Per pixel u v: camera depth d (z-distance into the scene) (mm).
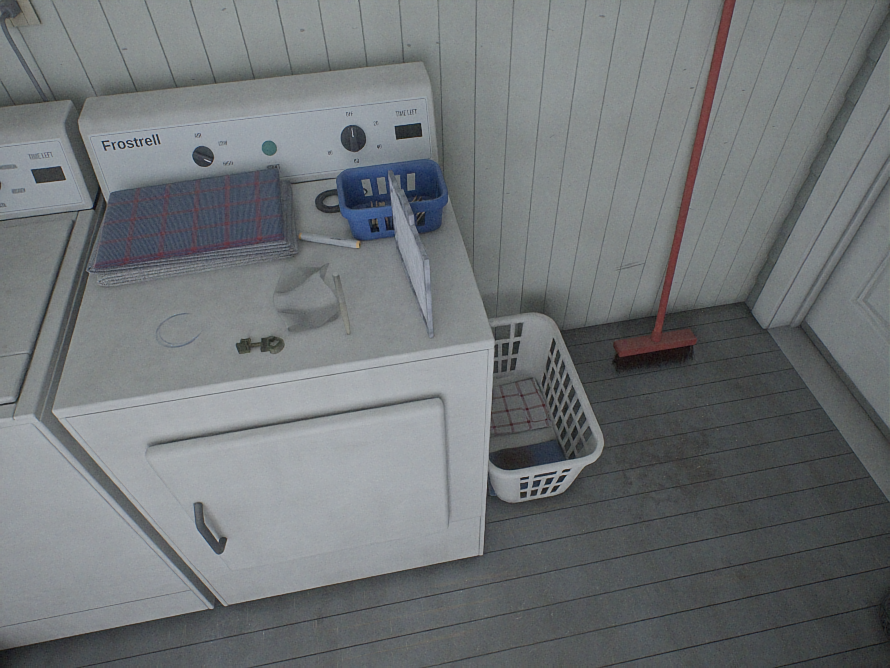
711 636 1558
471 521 1503
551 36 1422
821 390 2034
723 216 1959
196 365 984
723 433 1942
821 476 1839
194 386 957
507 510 1789
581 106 1571
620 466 1874
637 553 1701
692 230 1979
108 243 1091
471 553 1653
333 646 1560
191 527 1270
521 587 1646
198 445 1023
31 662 1550
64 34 1232
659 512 1775
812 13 1503
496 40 1405
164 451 1016
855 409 1983
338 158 1292
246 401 1002
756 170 1842
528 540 1729
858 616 1582
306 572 1542
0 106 1309
